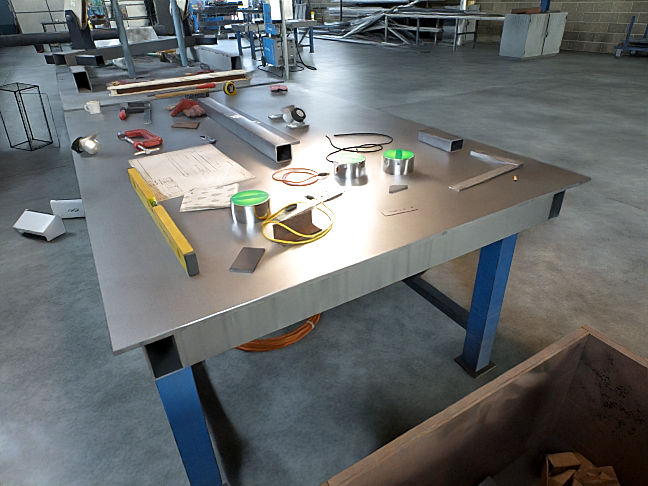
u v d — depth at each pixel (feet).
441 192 3.804
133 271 2.859
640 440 3.376
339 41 45.097
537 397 3.525
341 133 5.505
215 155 4.898
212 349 2.712
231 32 60.848
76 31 9.294
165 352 2.776
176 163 4.704
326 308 3.090
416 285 6.355
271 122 6.100
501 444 3.566
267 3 29.369
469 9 38.526
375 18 42.802
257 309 2.762
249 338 2.833
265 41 29.625
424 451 2.851
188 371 3.188
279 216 3.498
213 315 2.443
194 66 11.401
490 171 4.147
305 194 3.782
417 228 3.244
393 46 37.702
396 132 5.462
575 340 3.433
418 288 6.332
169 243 3.121
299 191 3.929
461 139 4.724
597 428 3.693
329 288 3.019
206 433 3.563
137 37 15.687
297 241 3.134
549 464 3.736
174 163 4.706
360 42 42.298
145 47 10.851
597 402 3.619
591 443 3.792
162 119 6.467
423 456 2.876
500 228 3.805
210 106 6.257
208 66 10.604
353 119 6.093
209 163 4.668
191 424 3.432
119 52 10.204
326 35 49.082
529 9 29.377
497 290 5.036
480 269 5.039
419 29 38.016
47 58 9.617
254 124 5.280
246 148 5.094
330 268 2.812
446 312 5.912
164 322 2.397
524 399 3.392
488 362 5.732
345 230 3.255
